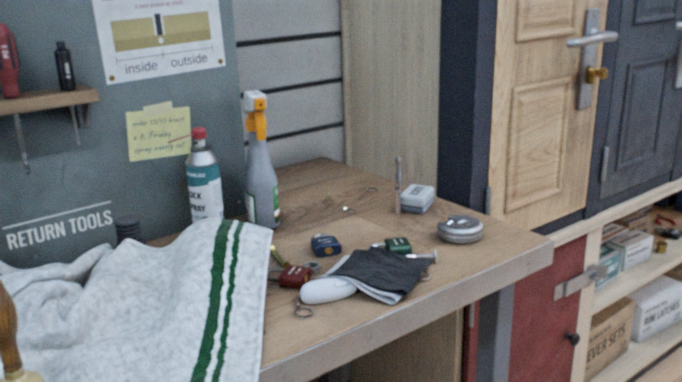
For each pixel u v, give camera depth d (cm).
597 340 181.2
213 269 77.3
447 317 131.0
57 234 92.6
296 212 111.6
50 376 65.8
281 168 135.7
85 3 86.9
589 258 152.0
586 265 152.0
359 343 77.2
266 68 128.7
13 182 87.2
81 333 71.6
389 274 85.6
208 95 101.6
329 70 138.3
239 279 78.1
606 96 137.2
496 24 110.0
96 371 65.0
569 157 134.5
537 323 145.1
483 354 106.6
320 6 132.7
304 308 80.6
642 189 159.3
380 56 131.0
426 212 109.9
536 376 151.2
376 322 78.1
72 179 92.0
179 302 72.4
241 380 67.0
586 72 128.7
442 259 92.6
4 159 85.8
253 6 123.4
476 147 115.0
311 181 127.1
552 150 129.3
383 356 153.2
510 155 121.1
